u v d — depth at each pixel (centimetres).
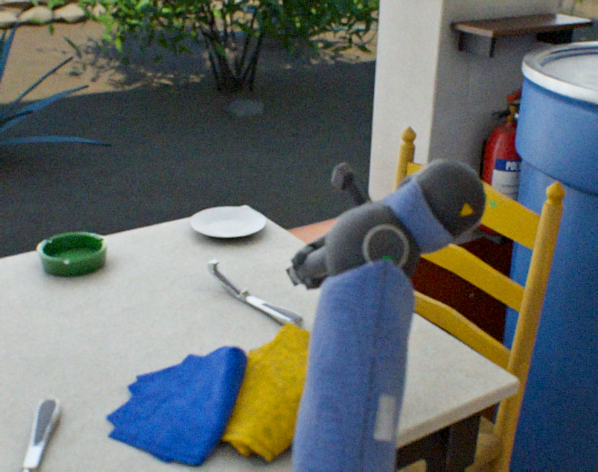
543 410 168.6
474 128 194.0
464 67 184.7
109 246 134.3
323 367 69.4
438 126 186.8
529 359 130.2
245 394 89.2
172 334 108.7
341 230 72.3
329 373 68.8
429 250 74.1
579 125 141.2
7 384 97.0
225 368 89.6
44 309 114.1
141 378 97.2
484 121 195.2
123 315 113.1
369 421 67.4
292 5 473.2
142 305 115.9
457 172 74.3
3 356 102.7
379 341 69.0
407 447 99.1
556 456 168.5
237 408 88.6
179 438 86.4
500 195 129.6
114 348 105.1
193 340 107.4
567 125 143.5
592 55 177.2
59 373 99.5
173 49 475.4
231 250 134.0
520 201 176.7
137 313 113.7
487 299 221.8
